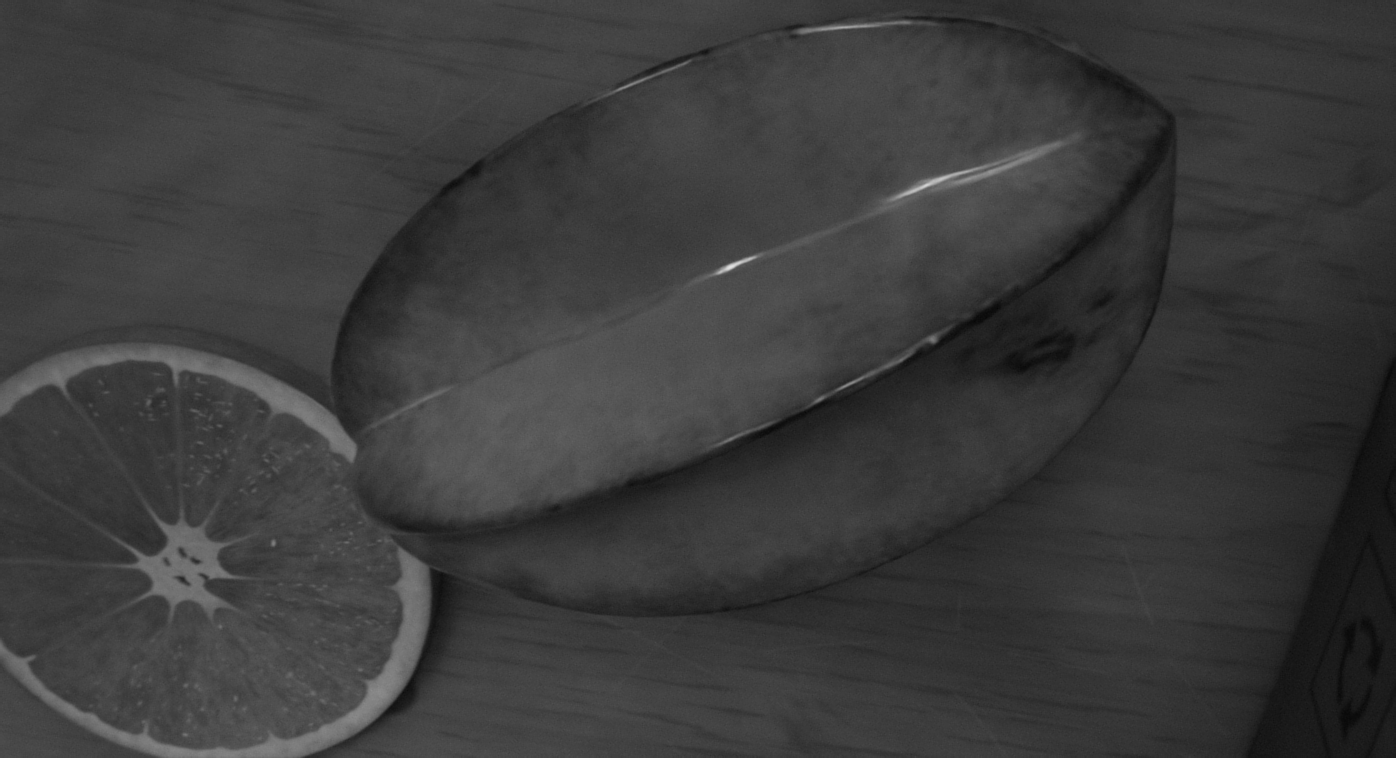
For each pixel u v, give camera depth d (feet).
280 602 0.929
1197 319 0.825
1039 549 0.890
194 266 0.867
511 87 0.809
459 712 0.976
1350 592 0.818
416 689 0.972
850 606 0.917
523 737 0.979
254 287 0.869
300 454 0.887
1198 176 0.794
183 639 0.947
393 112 0.820
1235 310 0.821
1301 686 0.862
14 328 0.894
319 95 0.820
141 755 1.014
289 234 0.854
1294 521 0.868
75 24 0.817
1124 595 0.897
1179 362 0.836
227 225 0.855
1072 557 0.890
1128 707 0.928
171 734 0.979
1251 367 0.833
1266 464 0.855
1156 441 0.856
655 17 0.787
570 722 0.971
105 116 0.836
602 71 0.801
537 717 0.972
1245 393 0.839
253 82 0.821
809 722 0.954
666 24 0.788
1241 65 0.769
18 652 0.964
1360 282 0.808
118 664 0.960
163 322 0.884
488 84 0.809
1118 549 0.885
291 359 0.885
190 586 0.932
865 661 0.932
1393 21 0.754
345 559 0.913
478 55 0.803
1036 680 0.926
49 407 0.889
